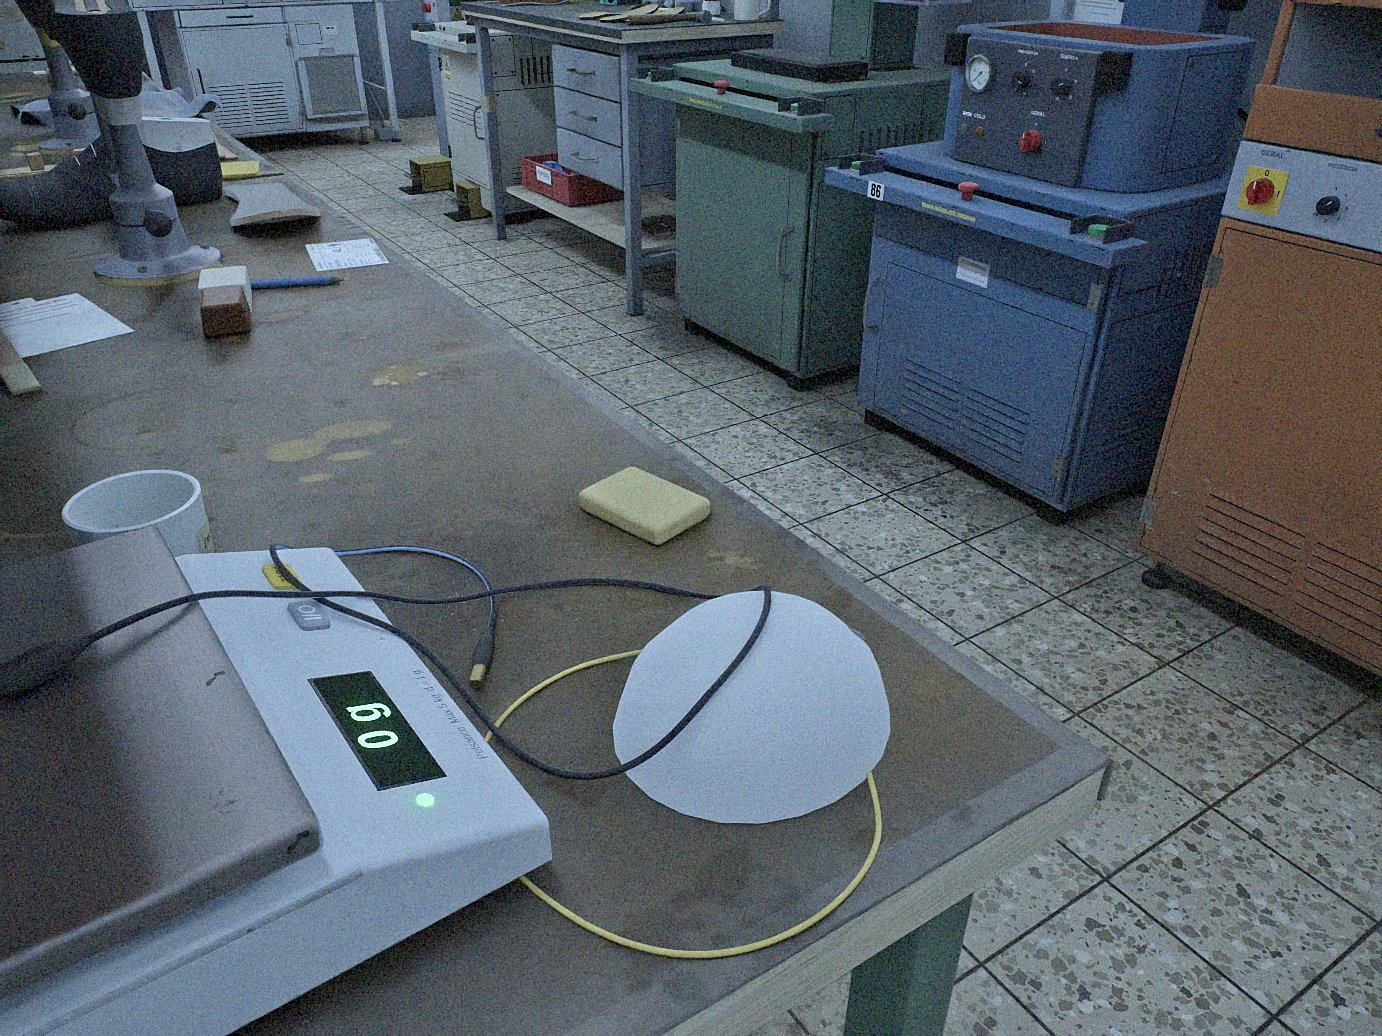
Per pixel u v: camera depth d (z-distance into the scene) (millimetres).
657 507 622
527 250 4113
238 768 346
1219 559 1890
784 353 2864
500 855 377
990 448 2336
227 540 615
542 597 565
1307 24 1579
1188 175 2061
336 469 693
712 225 2984
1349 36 1656
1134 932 1372
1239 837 1513
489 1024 348
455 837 364
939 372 2401
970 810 432
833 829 423
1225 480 1837
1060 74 1996
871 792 434
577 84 3314
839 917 386
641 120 3193
